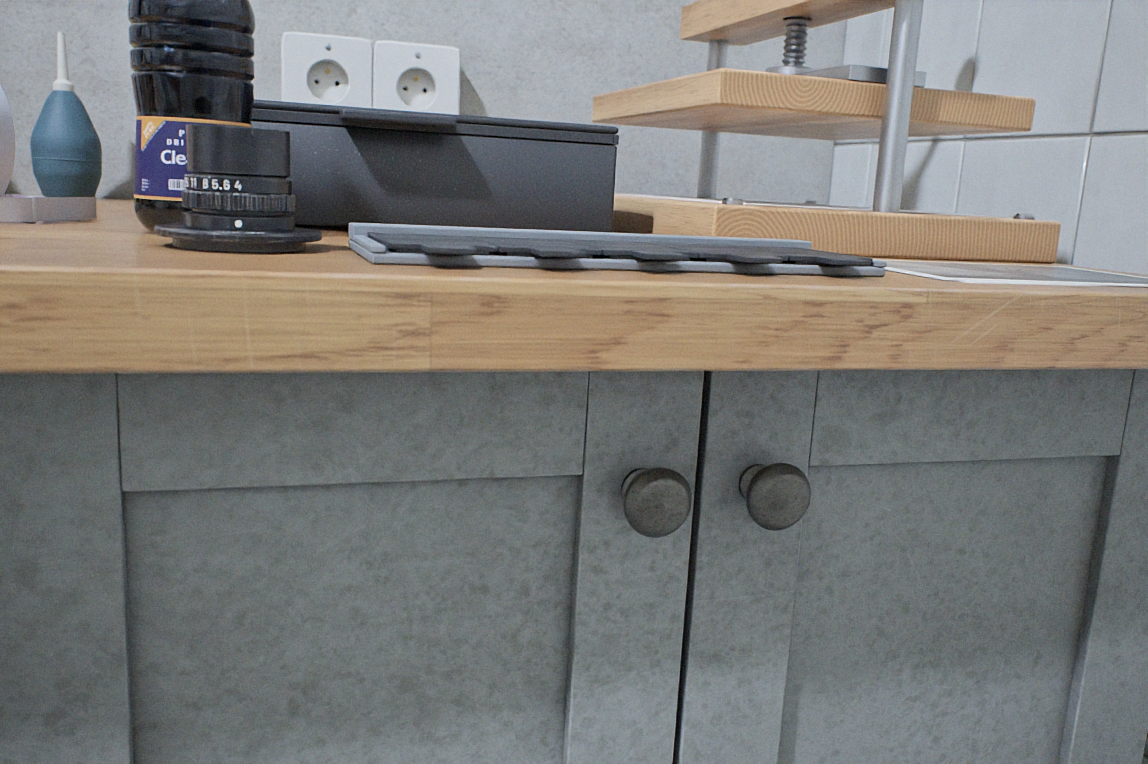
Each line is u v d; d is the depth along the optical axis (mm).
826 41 1119
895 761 587
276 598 457
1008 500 572
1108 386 566
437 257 422
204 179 435
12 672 421
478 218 653
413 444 453
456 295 386
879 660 568
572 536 495
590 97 1053
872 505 544
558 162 661
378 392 443
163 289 354
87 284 347
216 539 443
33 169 852
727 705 533
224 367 366
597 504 486
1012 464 567
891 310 445
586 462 480
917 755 591
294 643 464
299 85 932
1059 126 821
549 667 506
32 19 890
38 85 901
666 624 512
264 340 368
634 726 519
